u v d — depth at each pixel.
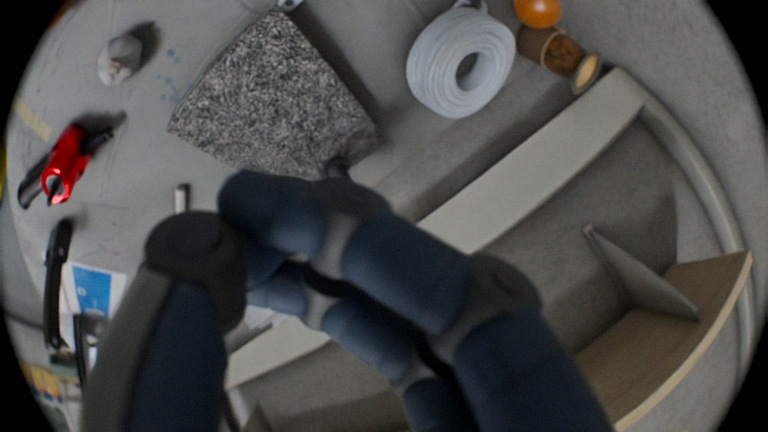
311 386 0.521
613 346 0.213
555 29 0.238
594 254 0.310
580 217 0.334
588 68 0.254
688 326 0.092
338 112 0.258
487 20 0.199
